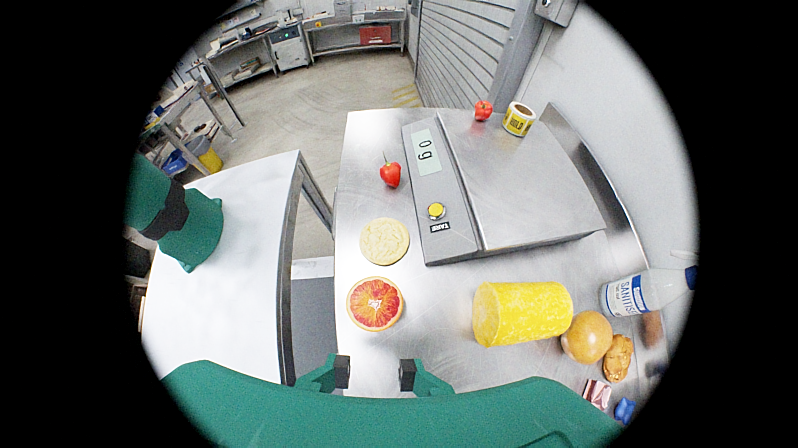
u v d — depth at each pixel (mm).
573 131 386
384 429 50
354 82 2218
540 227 262
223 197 331
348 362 102
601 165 332
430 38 1284
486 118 344
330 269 1030
